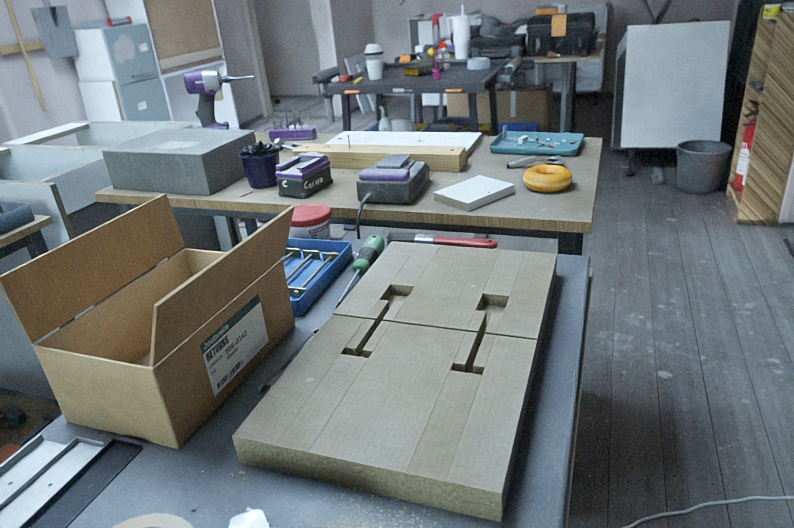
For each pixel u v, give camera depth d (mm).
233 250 639
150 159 1348
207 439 644
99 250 718
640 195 3327
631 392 1832
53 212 1371
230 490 576
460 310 777
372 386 646
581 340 760
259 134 1851
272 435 588
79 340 693
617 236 2862
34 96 3652
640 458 1589
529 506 533
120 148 1394
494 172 1332
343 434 581
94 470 612
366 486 558
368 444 566
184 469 606
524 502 537
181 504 565
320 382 660
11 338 1672
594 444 1647
